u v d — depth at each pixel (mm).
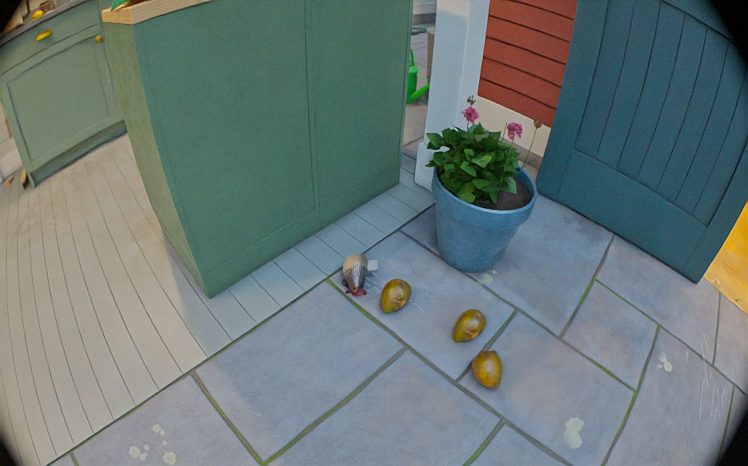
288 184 1036
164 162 719
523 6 1237
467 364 903
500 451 726
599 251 1206
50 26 1079
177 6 546
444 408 816
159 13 528
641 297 1045
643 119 982
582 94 1094
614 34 894
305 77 881
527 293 1070
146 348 884
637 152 1060
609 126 1093
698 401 720
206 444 716
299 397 830
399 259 1162
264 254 1106
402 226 1279
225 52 689
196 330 945
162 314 972
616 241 1249
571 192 1327
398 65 1096
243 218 977
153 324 951
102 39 1371
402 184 1444
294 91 882
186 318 970
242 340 935
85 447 633
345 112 1049
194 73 665
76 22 1192
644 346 901
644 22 789
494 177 912
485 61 1521
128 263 1106
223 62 700
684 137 892
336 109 1017
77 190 1419
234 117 798
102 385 777
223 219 927
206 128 759
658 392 778
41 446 585
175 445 701
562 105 1170
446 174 915
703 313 968
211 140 785
